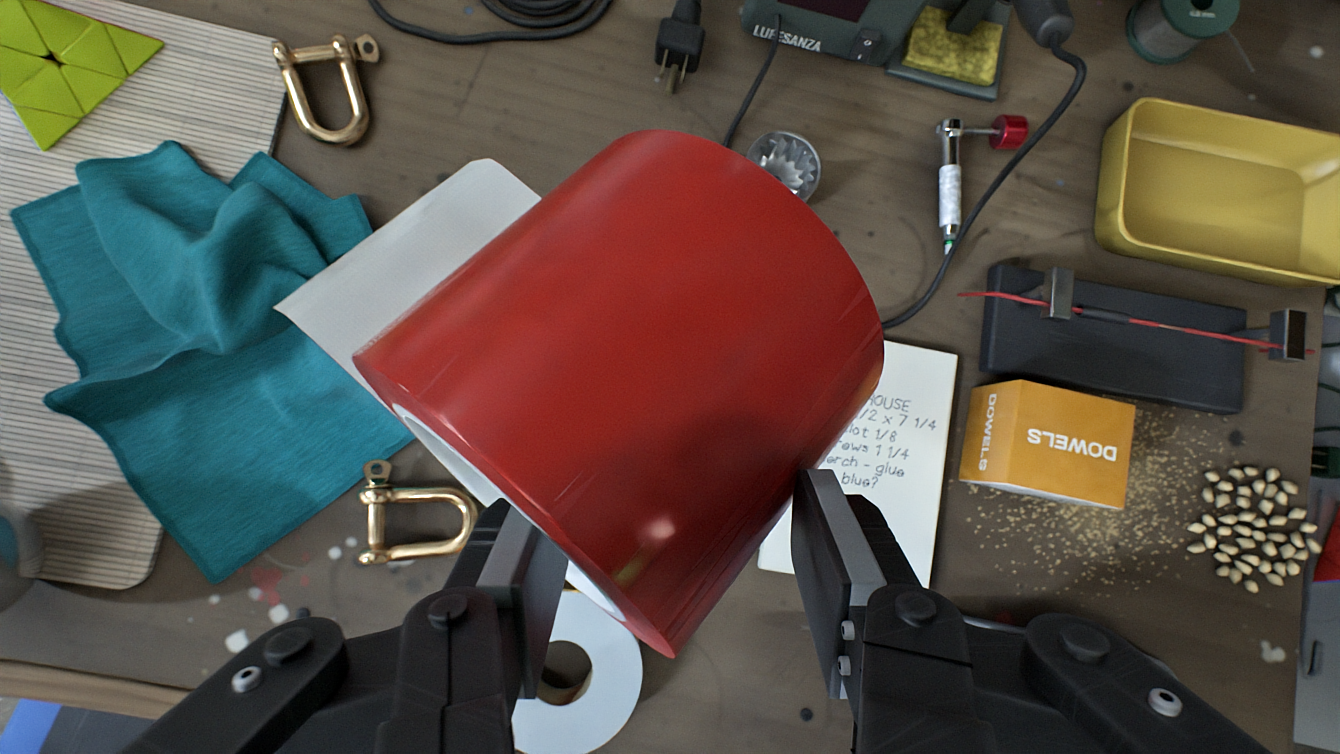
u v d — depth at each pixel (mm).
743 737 370
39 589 348
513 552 99
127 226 349
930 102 429
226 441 363
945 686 72
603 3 412
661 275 109
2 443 351
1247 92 450
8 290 360
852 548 98
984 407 386
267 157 380
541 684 357
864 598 92
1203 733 66
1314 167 438
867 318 127
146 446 354
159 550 355
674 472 103
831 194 415
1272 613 405
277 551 360
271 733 70
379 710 79
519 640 95
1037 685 77
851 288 123
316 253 359
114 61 370
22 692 342
